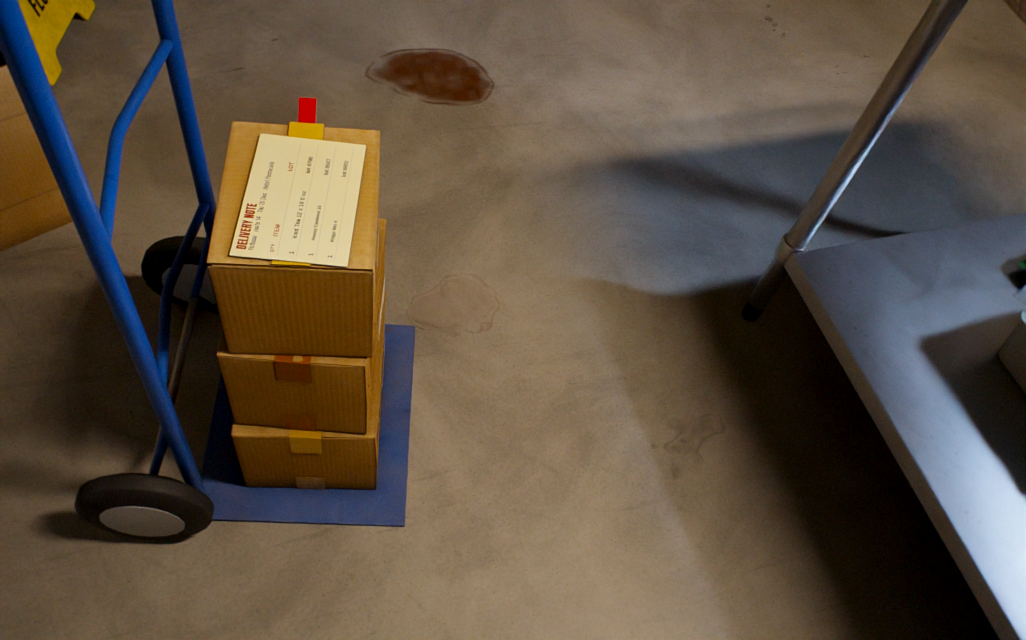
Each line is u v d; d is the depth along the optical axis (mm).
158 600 1351
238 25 2123
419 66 2122
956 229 1683
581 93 2144
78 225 838
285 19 2158
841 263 1594
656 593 1458
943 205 2084
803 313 1840
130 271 1684
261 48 2087
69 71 1963
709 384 1708
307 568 1408
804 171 2089
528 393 1644
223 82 2006
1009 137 2262
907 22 2497
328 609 1376
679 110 2155
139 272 1685
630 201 1959
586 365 1697
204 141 1897
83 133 1865
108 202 924
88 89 1940
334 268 1013
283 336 1123
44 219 1683
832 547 1546
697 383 1706
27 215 1650
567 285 1802
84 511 1284
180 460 1277
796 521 1566
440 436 1570
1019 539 1321
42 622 1312
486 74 2136
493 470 1546
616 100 2146
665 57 2265
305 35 2134
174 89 1144
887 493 1622
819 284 1559
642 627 1423
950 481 1363
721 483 1590
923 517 1604
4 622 1305
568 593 1439
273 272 1010
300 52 2097
